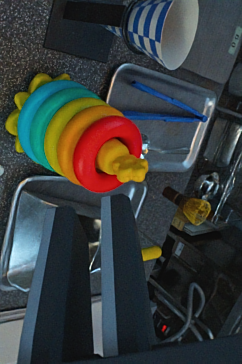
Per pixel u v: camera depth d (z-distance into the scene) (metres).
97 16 0.404
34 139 0.422
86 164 0.373
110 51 0.544
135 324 0.067
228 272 1.858
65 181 0.578
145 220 0.822
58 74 0.506
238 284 1.810
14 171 0.535
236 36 0.698
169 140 0.740
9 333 0.674
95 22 0.407
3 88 0.462
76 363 0.051
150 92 0.586
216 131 2.107
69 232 0.100
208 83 0.739
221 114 2.384
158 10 0.329
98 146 0.370
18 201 0.563
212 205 2.780
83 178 0.383
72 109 0.397
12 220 0.544
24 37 0.446
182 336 1.939
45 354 0.065
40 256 0.091
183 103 0.674
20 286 0.601
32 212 0.589
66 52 0.491
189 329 1.954
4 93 0.466
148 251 0.646
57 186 0.602
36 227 0.610
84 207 0.619
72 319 0.080
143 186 0.720
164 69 0.637
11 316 0.664
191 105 0.733
